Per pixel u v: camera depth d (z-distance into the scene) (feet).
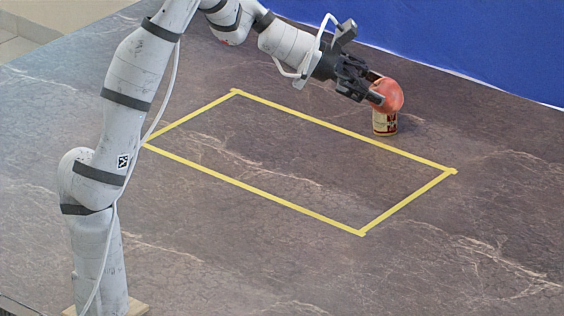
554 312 10.559
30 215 11.426
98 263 10.084
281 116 12.665
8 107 12.716
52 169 11.949
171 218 11.423
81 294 10.255
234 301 10.605
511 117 12.709
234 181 11.848
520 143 12.374
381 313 10.520
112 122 9.678
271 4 14.180
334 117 12.665
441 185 11.848
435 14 13.156
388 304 10.604
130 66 9.617
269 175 11.927
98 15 18.264
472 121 12.646
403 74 13.279
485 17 12.869
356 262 11.002
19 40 19.197
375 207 11.584
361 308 10.562
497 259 11.059
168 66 13.332
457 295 10.700
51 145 12.239
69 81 13.089
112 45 13.631
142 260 10.982
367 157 12.164
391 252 11.110
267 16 10.615
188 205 11.568
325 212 11.519
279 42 10.664
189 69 13.294
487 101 12.919
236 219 11.425
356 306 10.580
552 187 11.849
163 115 12.649
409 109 12.790
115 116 9.673
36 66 13.296
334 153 12.206
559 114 12.761
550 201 11.688
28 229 11.277
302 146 12.285
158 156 12.129
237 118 12.628
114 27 13.913
